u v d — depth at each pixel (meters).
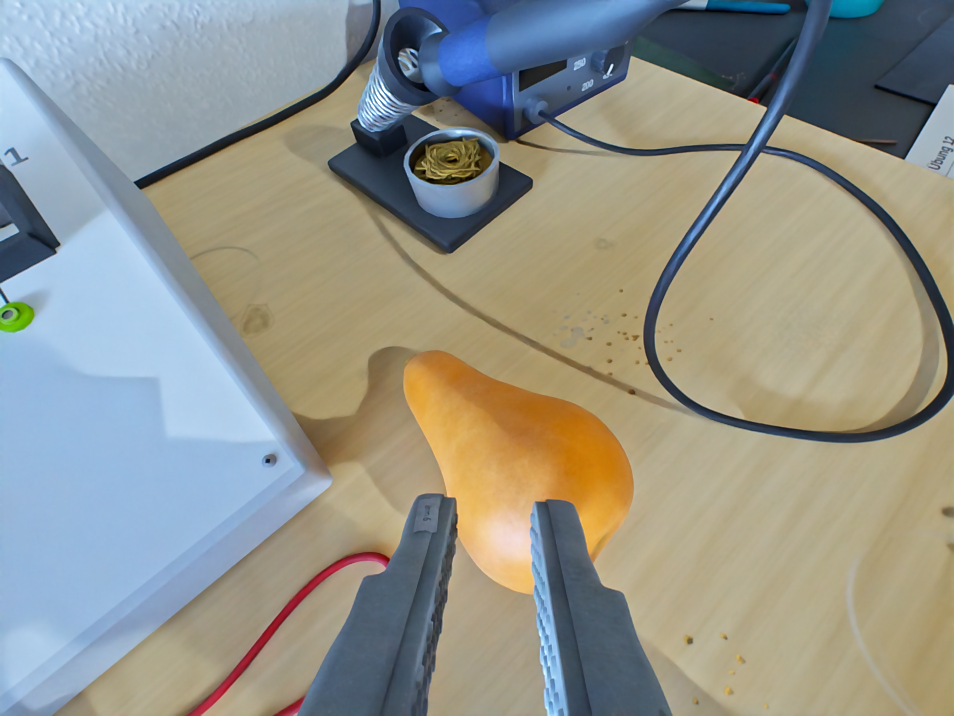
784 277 0.228
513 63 0.164
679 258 0.130
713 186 0.268
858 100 0.389
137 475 0.163
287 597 0.173
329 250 0.274
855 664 0.145
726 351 0.209
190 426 0.170
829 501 0.171
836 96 0.395
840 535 0.164
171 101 0.330
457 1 0.263
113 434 0.167
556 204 0.274
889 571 0.157
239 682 0.160
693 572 0.163
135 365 0.177
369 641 0.064
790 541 0.165
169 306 0.186
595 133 0.307
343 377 0.224
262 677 0.160
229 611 0.172
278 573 0.178
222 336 0.194
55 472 0.161
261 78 0.360
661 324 0.221
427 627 0.069
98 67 0.292
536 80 0.280
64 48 0.276
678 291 0.230
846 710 0.139
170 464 0.165
